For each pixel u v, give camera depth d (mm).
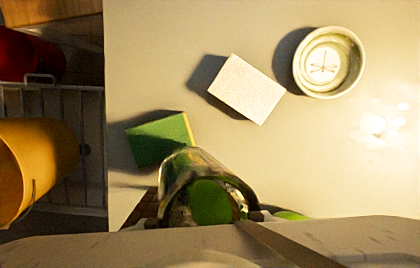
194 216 139
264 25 321
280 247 68
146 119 358
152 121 336
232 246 88
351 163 349
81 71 1267
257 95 305
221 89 307
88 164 1022
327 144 346
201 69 338
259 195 369
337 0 308
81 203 888
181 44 333
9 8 506
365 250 78
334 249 80
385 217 104
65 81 1284
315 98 334
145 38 335
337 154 348
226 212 137
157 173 374
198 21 326
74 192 973
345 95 331
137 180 379
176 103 350
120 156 373
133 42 338
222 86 306
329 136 343
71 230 732
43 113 749
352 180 353
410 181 347
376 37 314
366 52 318
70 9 497
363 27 312
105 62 346
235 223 109
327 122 340
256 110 309
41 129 622
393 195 353
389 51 316
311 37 301
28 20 508
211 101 346
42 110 744
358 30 314
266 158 356
